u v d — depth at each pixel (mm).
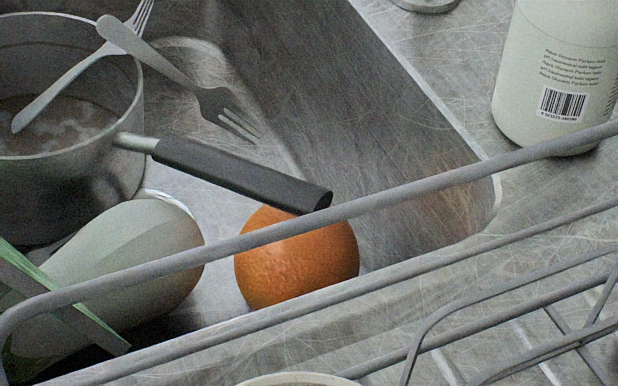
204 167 670
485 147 604
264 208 685
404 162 678
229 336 401
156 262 360
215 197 790
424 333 395
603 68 561
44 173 692
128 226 660
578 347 483
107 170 727
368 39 691
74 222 732
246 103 874
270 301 662
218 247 368
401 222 695
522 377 495
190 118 853
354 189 746
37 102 803
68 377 460
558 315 496
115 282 352
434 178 405
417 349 402
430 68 654
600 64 558
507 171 591
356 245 689
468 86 645
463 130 615
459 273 531
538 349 382
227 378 474
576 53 553
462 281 528
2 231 721
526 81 578
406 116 665
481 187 604
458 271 532
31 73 830
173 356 392
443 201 645
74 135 816
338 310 505
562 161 602
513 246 549
